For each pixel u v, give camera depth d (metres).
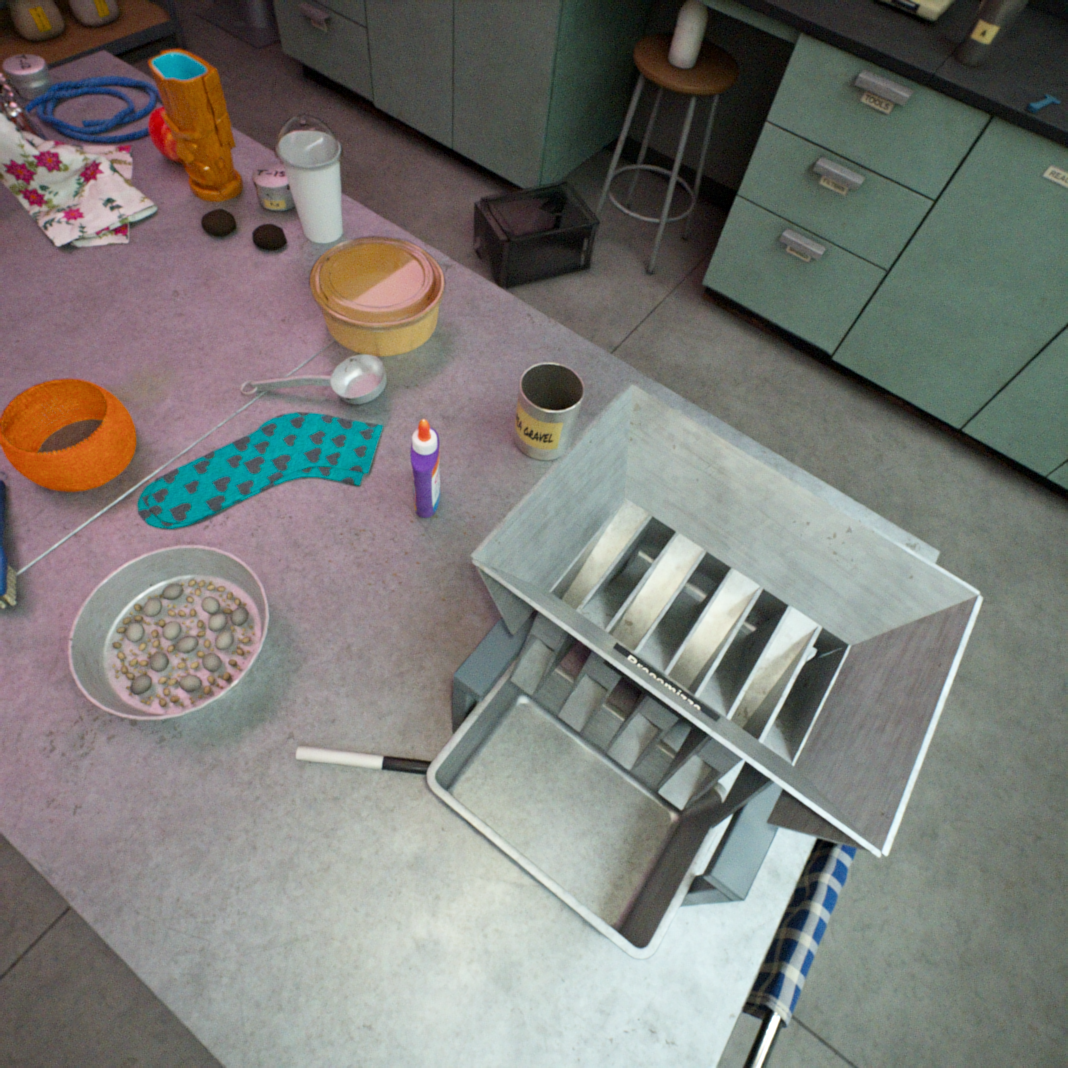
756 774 0.521
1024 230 1.639
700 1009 0.598
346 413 0.892
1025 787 1.628
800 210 1.923
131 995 1.231
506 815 0.659
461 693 0.562
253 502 0.807
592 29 2.144
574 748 0.700
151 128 1.066
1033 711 1.734
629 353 2.232
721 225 2.657
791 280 2.080
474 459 0.877
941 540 1.983
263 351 0.930
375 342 0.922
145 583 0.727
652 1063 0.575
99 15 2.614
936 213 1.726
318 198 0.987
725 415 2.139
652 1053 0.578
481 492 0.852
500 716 0.701
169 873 0.605
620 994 0.597
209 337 0.932
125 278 0.970
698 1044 0.585
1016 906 1.486
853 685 0.476
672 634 0.550
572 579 0.559
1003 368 1.883
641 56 1.994
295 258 1.033
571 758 0.694
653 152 2.724
